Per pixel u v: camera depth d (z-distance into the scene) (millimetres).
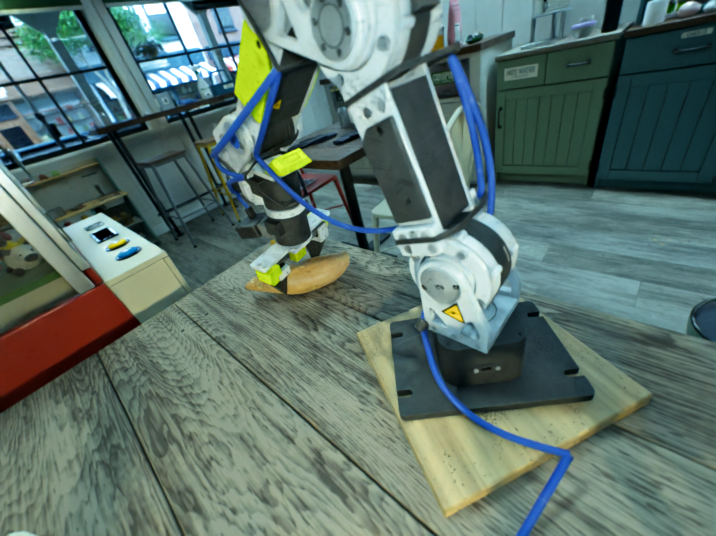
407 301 464
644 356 318
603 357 327
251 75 274
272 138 348
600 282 1381
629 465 250
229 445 340
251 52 258
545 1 1836
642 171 1832
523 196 2174
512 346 274
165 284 732
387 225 2276
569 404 281
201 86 2916
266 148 351
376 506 265
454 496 245
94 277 644
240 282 619
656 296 1257
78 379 488
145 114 2788
